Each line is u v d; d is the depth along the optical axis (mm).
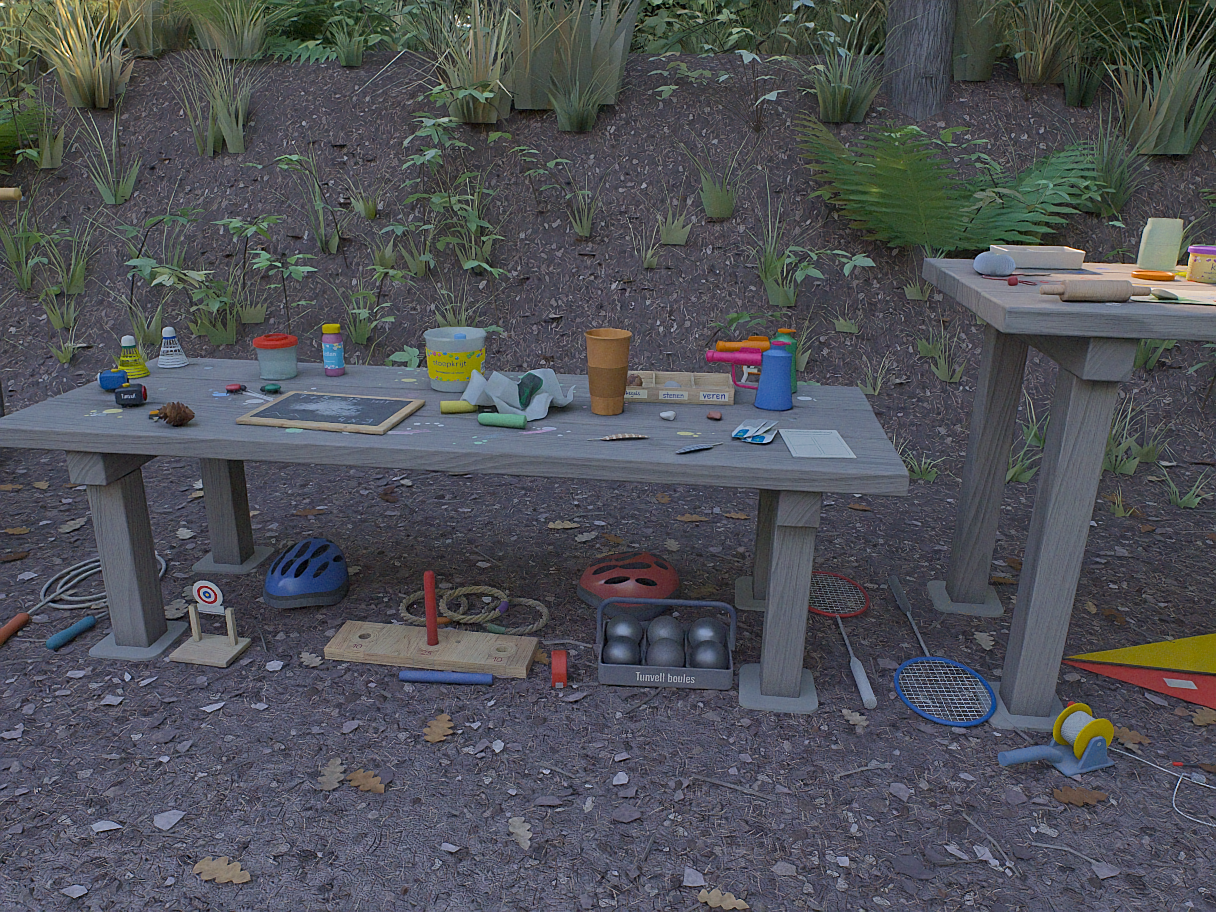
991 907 1211
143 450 1576
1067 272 1716
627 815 1365
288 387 1862
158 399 1762
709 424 1670
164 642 1798
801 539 1553
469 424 1645
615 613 1917
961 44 3533
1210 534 2399
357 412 1665
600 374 1680
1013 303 1365
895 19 3444
